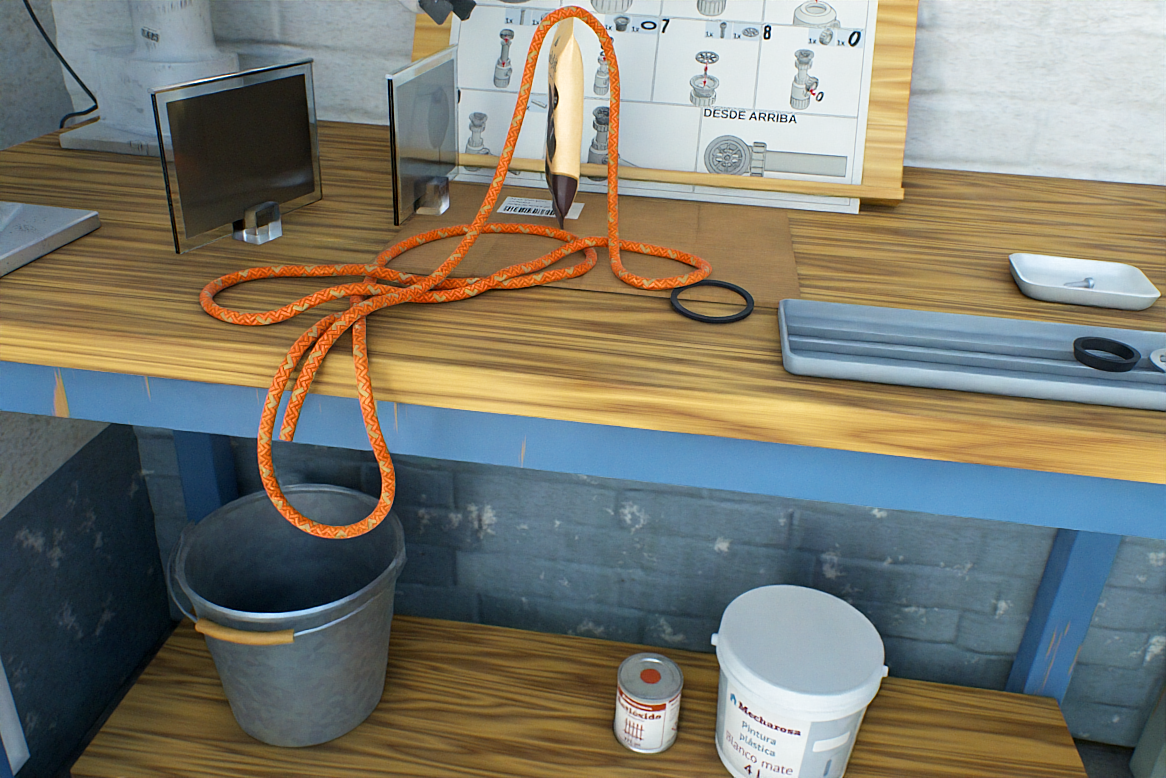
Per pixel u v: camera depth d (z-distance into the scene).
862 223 0.929
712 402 0.603
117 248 0.774
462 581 1.512
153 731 1.223
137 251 0.770
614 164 0.799
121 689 1.514
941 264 0.835
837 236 0.890
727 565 1.435
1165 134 1.091
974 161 1.129
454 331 0.665
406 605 1.546
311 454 1.445
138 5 0.999
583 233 0.849
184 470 1.371
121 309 0.670
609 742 1.240
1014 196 1.039
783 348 0.643
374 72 1.172
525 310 0.703
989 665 1.458
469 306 0.704
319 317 0.674
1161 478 0.587
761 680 1.093
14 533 1.219
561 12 0.750
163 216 0.849
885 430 0.597
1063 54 1.065
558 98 0.795
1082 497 0.655
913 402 0.603
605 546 1.449
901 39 0.972
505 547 1.476
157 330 0.643
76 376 0.717
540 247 0.811
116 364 0.648
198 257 0.765
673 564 1.442
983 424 0.586
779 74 0.974
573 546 1.460
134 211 0.857
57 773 1.372
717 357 0.648
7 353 0.655
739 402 0.601
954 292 0.776
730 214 0.919
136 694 1.275
